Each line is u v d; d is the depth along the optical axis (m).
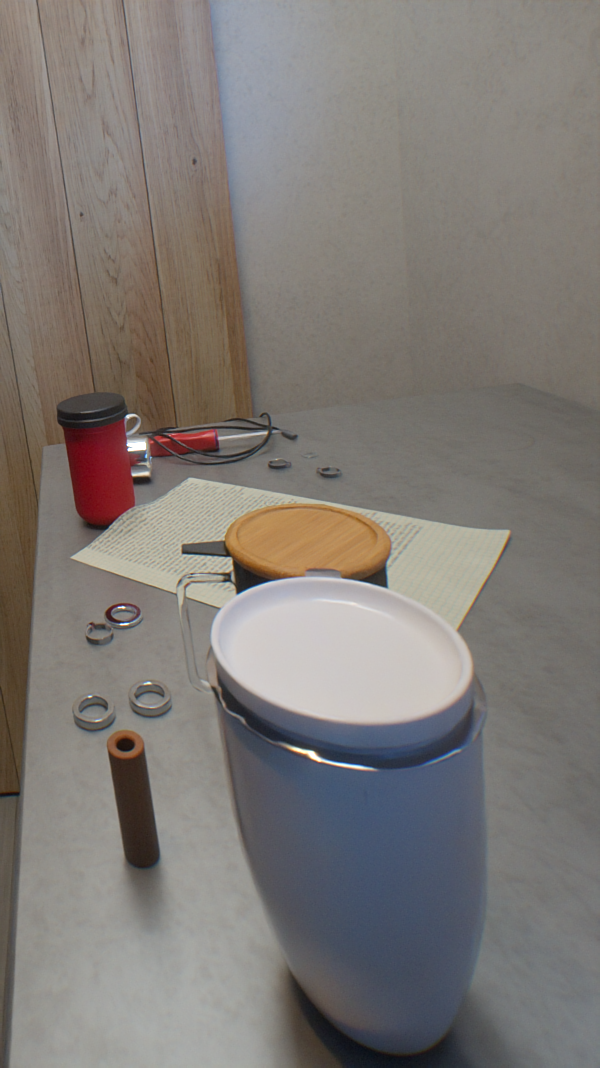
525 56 0.807
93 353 1.179
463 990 0.233
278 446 0.817
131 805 0.322
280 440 0.835
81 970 0.291
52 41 1.081
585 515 0.564
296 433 0.849
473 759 0.214
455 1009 0.235
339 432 0.828
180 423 1.191
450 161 0.982
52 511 0.746
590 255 0.753
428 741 0.209
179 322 1.155
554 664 0.413
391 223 1.141
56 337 1.178
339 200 1.141
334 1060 0.251
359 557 0.351
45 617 0.549
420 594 0.495
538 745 0.361
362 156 1.124
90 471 0.667
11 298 1.171
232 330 1.151
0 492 1.246
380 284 1.163
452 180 0.984
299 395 1.214
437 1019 0.232
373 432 0.810
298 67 1.104
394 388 1.197
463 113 0.936
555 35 0.759
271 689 0.234
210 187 1.106
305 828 0.221
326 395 1.210
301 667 0.242
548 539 0.539
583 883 0.296
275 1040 0.259
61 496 0.782
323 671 0.239
